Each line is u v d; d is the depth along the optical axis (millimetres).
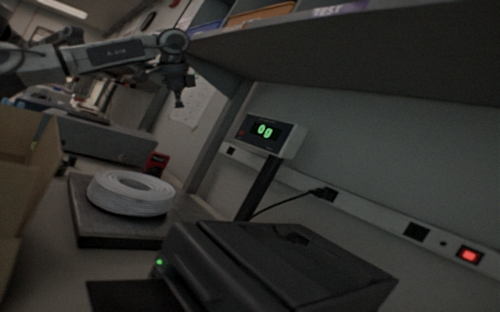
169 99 1453
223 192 855
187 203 684
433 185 447
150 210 503
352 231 523
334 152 621
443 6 210
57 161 212
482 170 397
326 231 564
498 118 402
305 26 356
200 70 805
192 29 694
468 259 335
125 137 941
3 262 205
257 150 810
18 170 180
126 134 940
